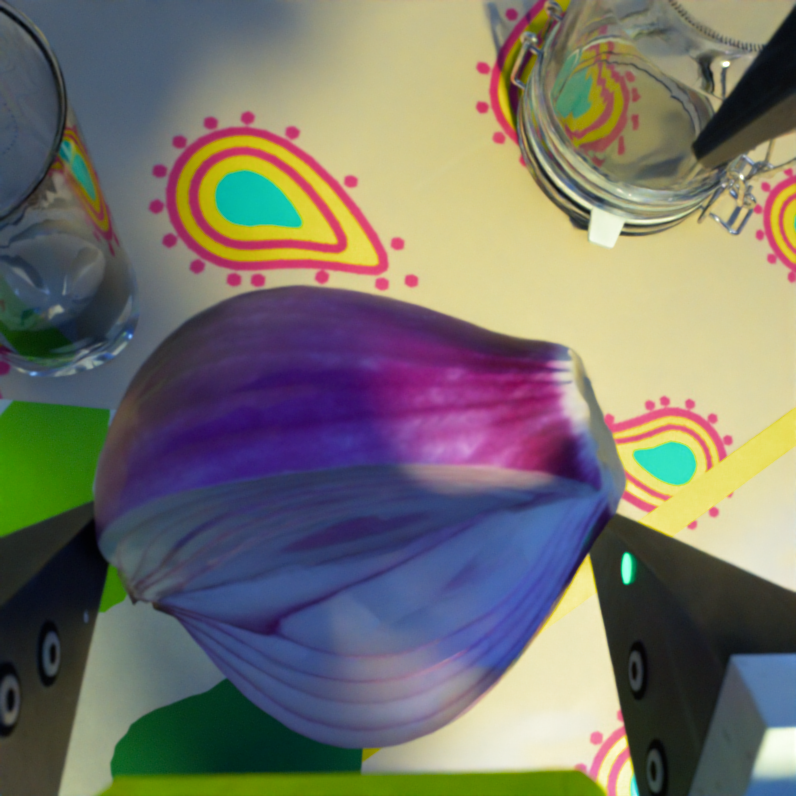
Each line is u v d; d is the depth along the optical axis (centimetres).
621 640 13.4
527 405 11.7
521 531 13.1
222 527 12.3
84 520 12.9
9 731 9.7
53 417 34.5
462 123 38.7
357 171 37.6
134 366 35.3
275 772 35.6
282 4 37.2
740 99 12.0
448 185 38.4
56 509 34.3
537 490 12.4
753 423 41.0
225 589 14.7
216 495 11.1
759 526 40.8
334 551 13.9
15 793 9.9
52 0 35.1
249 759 35.5
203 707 35.2
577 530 12.9
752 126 12.2
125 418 11.8
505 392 11.7
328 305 12.0
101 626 34.5
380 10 38.1
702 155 12.6
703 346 40.6
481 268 38.5
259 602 14.5
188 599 14.9
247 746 35.5
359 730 14.2
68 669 11.9
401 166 38.0
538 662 38.3
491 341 12.2
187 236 35.9
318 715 14.5
